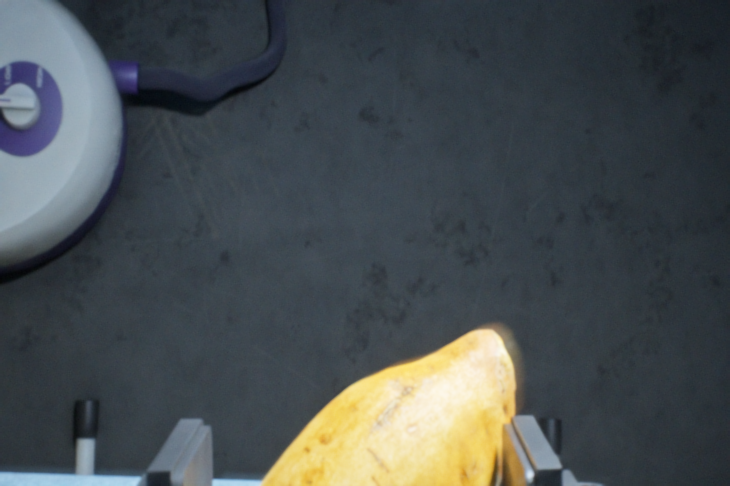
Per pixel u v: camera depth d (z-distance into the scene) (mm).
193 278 1319
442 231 1363
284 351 1325
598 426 1367
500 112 1386
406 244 1356
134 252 1313
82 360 1294
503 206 1376
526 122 1389
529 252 1375
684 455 1378
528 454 207
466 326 1357
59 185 1139
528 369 1362
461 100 1381
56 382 1288
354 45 1370
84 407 1263
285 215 1340
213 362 1313
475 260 1365
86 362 1295
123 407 1295
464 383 235
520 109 1390
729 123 1424
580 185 1391
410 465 218
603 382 1373
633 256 1392
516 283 1370
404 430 222
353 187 1354
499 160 1381
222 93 1277
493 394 237
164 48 1339
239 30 1353
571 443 1361
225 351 1316
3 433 1275
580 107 1400
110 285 1306
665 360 1385
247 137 1342
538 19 1404
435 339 1350
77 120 1148
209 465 233
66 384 1289
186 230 1323
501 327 1362
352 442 220
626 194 1398
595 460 1363
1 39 1145
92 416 1265
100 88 1164
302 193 1345
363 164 1358
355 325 1339
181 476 200
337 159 1354
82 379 1292
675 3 1429
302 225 1342
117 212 1314
